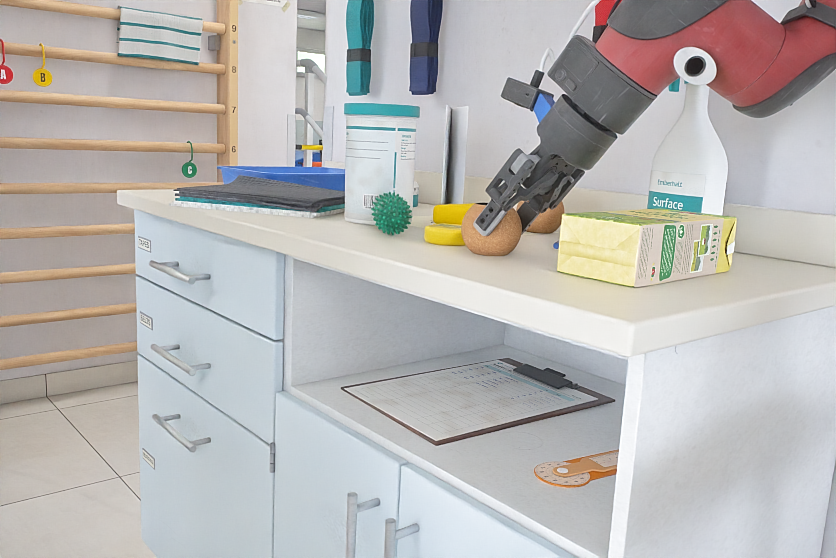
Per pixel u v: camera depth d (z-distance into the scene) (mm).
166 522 1464
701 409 694
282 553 1101
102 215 2618
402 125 1078
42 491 1940
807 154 935
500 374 1159
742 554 807
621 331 580
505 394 1070
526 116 1283
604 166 1169
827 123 914
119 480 2019
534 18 1252
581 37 779
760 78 733
